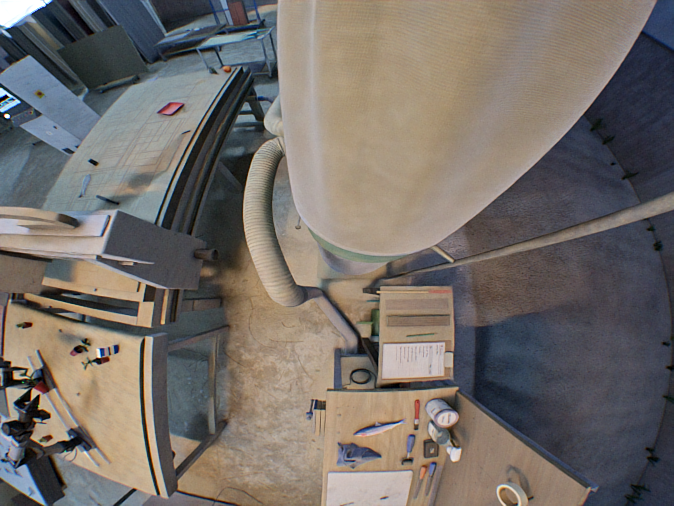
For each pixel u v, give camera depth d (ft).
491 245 6.301
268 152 2.575
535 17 0.232
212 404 4.274
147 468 1.995
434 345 3.090
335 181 1.019
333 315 5.388
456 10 0.252
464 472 1.740
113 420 2.313
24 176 8.136
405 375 2.943
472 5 0.229
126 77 10.123
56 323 2.881
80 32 7.109
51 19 5.212
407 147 0.674
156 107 4.784
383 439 2.456
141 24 8.958
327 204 1.283
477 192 0.995
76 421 2.186
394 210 1.079
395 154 0.738
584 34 0.254
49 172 8.020
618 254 6.049
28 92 3.875
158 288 3.510
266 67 9.364
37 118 4.848
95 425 2.231
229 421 4.664
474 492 1.374
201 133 4.408
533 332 5.340
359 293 5.907
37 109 4.485
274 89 9.110
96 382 2.549
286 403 4.895
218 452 4.260
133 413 2.400
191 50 11.920
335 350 5.257
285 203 6.881
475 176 0.856
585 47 0.286
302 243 6.419
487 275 5.988
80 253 1.842
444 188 0.875
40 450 1.216
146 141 4.292
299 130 0.988
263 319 5.699
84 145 4.453
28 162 8.554
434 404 2.514
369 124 0.676
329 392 2.754
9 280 1.971
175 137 4.274
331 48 0.450
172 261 3.419
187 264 3.831
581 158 7.645
